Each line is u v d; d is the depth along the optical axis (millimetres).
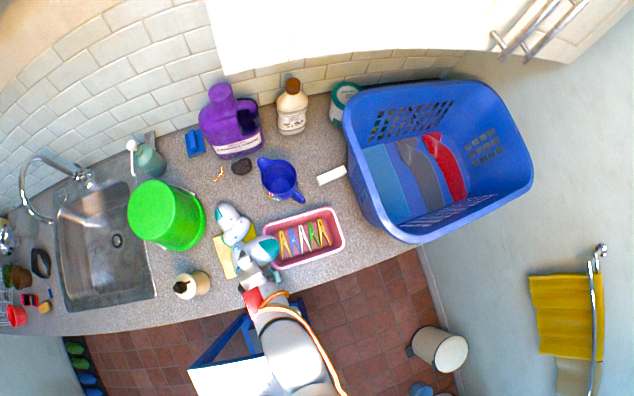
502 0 209
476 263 1147
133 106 554
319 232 732
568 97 504
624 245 383
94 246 741
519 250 854
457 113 821
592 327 405
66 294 521
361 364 1460
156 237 491
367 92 596
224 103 526
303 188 785
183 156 748
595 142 454
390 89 611
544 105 602
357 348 1491
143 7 315
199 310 634
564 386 490
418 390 1341
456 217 580
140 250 642
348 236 768
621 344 325
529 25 210
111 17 286
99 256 737
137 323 576
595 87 399
